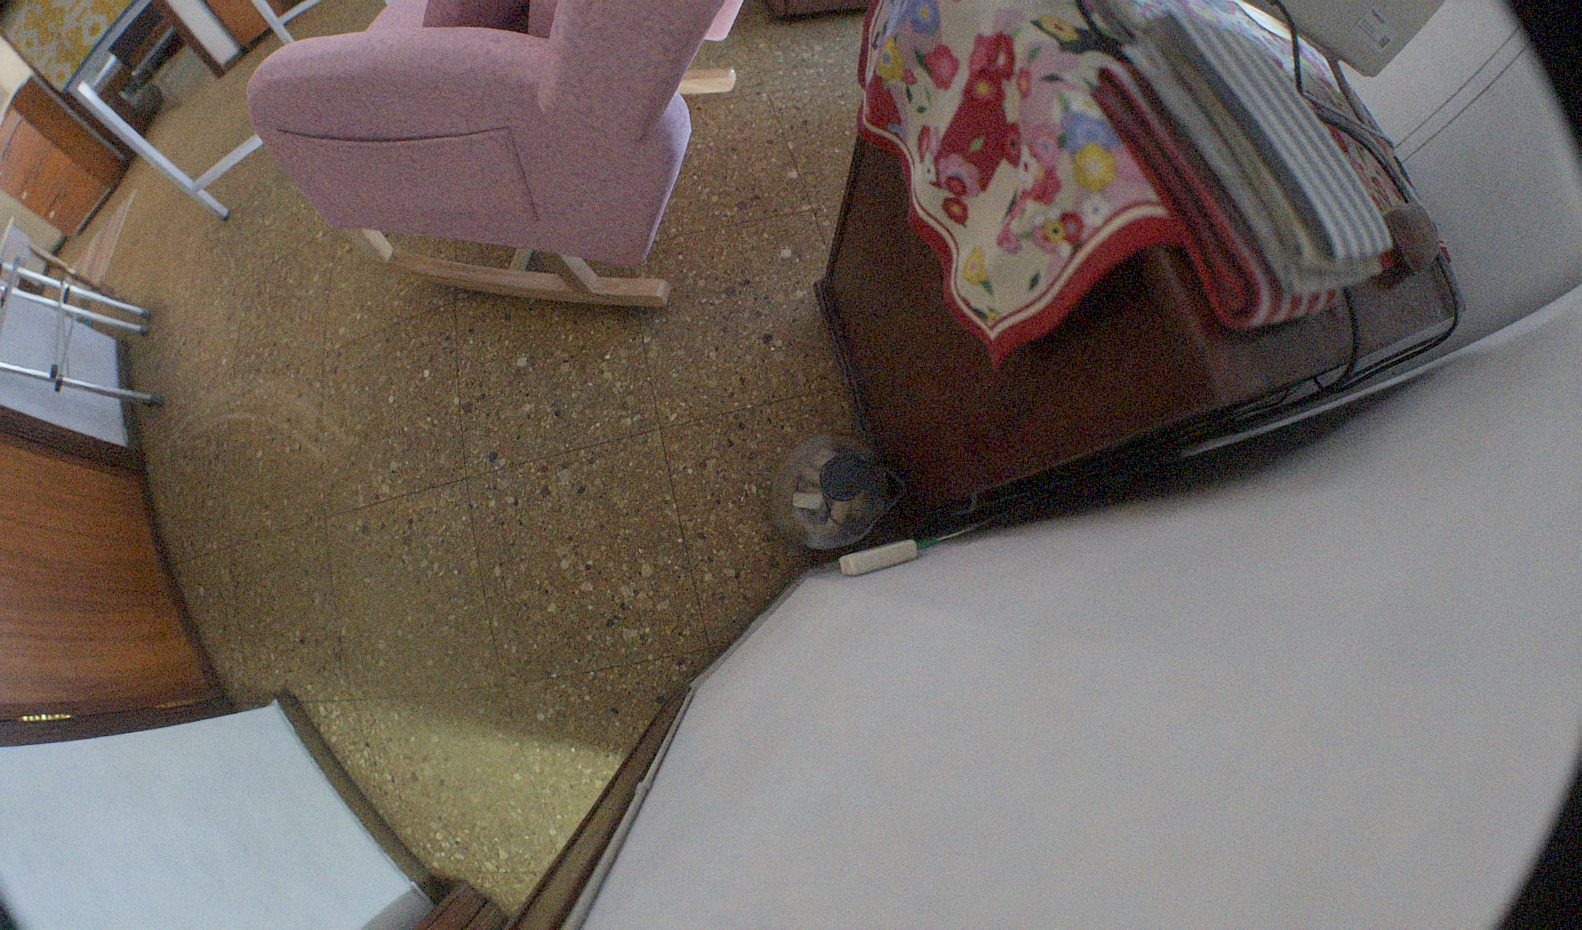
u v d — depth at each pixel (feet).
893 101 1.222
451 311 3.295
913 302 1.856
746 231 3.404
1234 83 0.423
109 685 1.522
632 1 1.034
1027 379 1.248
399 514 3.016
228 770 1.732
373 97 1.390
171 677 2.205
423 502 3.033
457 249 3.398
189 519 2.963
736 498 3.056
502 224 2.283
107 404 2.728
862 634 1.006
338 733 2.697
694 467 3.090
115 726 1.364
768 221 3.422
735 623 2.918
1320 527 0.342
